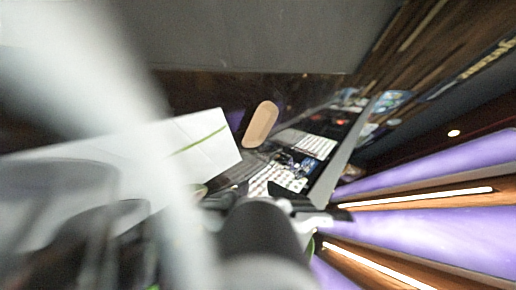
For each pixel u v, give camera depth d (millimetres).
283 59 960
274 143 413
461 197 1445
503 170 1206
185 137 143
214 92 133
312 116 559
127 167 118
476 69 2038
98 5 322
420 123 2933
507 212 948
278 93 227
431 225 1284
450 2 1837
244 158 312
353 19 1338
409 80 2605
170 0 399
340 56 1769
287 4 690
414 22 2134
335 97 658
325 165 557
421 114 2822
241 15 567
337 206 3840
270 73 176
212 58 598
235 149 247
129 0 348
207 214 85
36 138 71
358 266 1841
